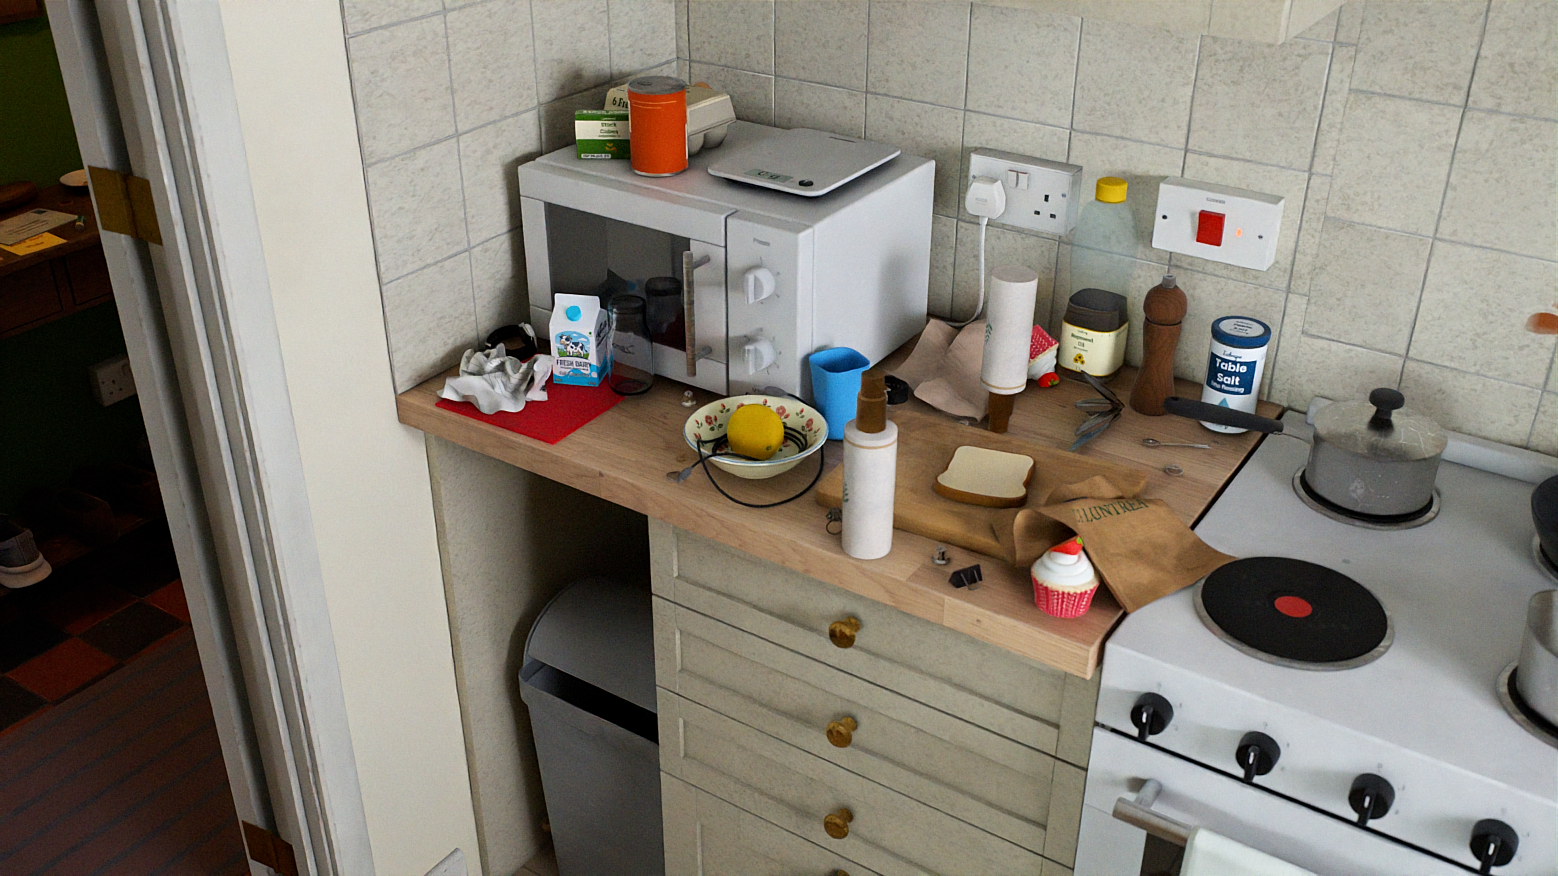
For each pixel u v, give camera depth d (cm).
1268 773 138.5
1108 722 146.8
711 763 190.9
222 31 152.5
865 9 197.5
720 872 199.6
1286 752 136.4
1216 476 171.5
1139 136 183.2
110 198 164.4
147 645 291.7
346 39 166.5
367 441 187.3
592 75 203.3
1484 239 165.4
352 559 190.8
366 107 171.3
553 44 195.0
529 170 188.9
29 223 272.8
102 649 290.6
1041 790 160.3
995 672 157.0
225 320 163.1
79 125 161.5
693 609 179.8
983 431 176.8
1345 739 132.3
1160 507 160.1
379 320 183.2
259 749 207.3
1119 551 152.5
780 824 186.8
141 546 323.2
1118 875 153.6
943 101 196.6
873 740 172.0
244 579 181.2
